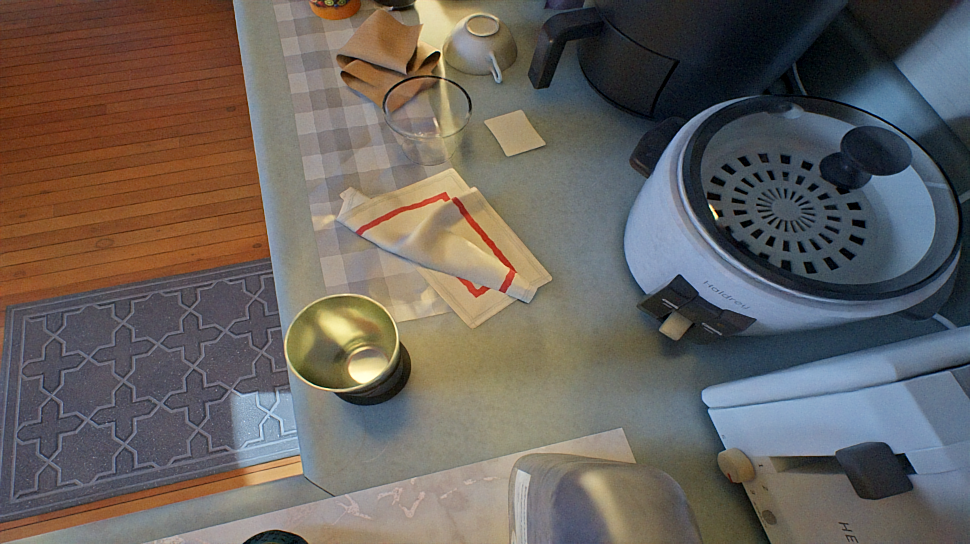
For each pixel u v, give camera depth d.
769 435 0.347
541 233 0.518
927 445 0.268
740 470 0.364
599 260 0.507
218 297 1.342
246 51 0.612
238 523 0.400
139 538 0.394
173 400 1.229
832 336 0.479
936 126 0.483
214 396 1.235
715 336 0.408
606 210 0.531
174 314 1.320
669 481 0.243
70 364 1.259
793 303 0.335
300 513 0.404
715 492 0.420
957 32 0.458
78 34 1.733
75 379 1.244
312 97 0.584
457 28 0.587
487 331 0.473
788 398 0.335
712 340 0.416
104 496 1.138
